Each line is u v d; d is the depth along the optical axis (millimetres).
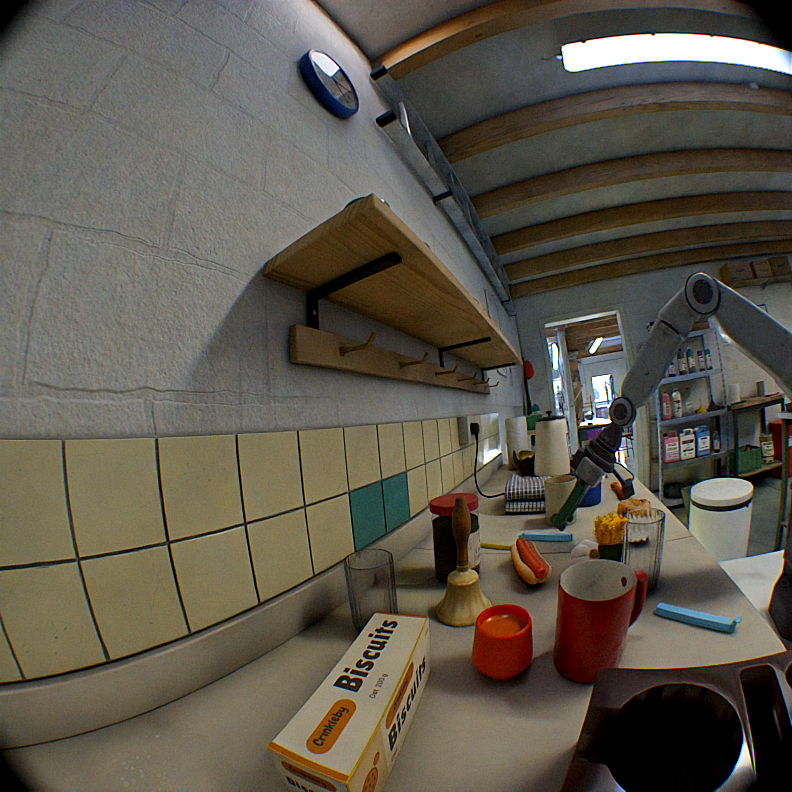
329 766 97
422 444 733
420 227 961
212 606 250
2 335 104
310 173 492
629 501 525
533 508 701
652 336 370
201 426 292
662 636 172
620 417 411
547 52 722
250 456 335
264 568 321
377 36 737
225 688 209
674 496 2012
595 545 351
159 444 240
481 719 172
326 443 452
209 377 307
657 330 361
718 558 626
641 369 387
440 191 1118
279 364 402
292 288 436
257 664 259
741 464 1508
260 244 386
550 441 939
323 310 494
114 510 187
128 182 208
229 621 261
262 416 367
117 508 190
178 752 110
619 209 1711
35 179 108
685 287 307
